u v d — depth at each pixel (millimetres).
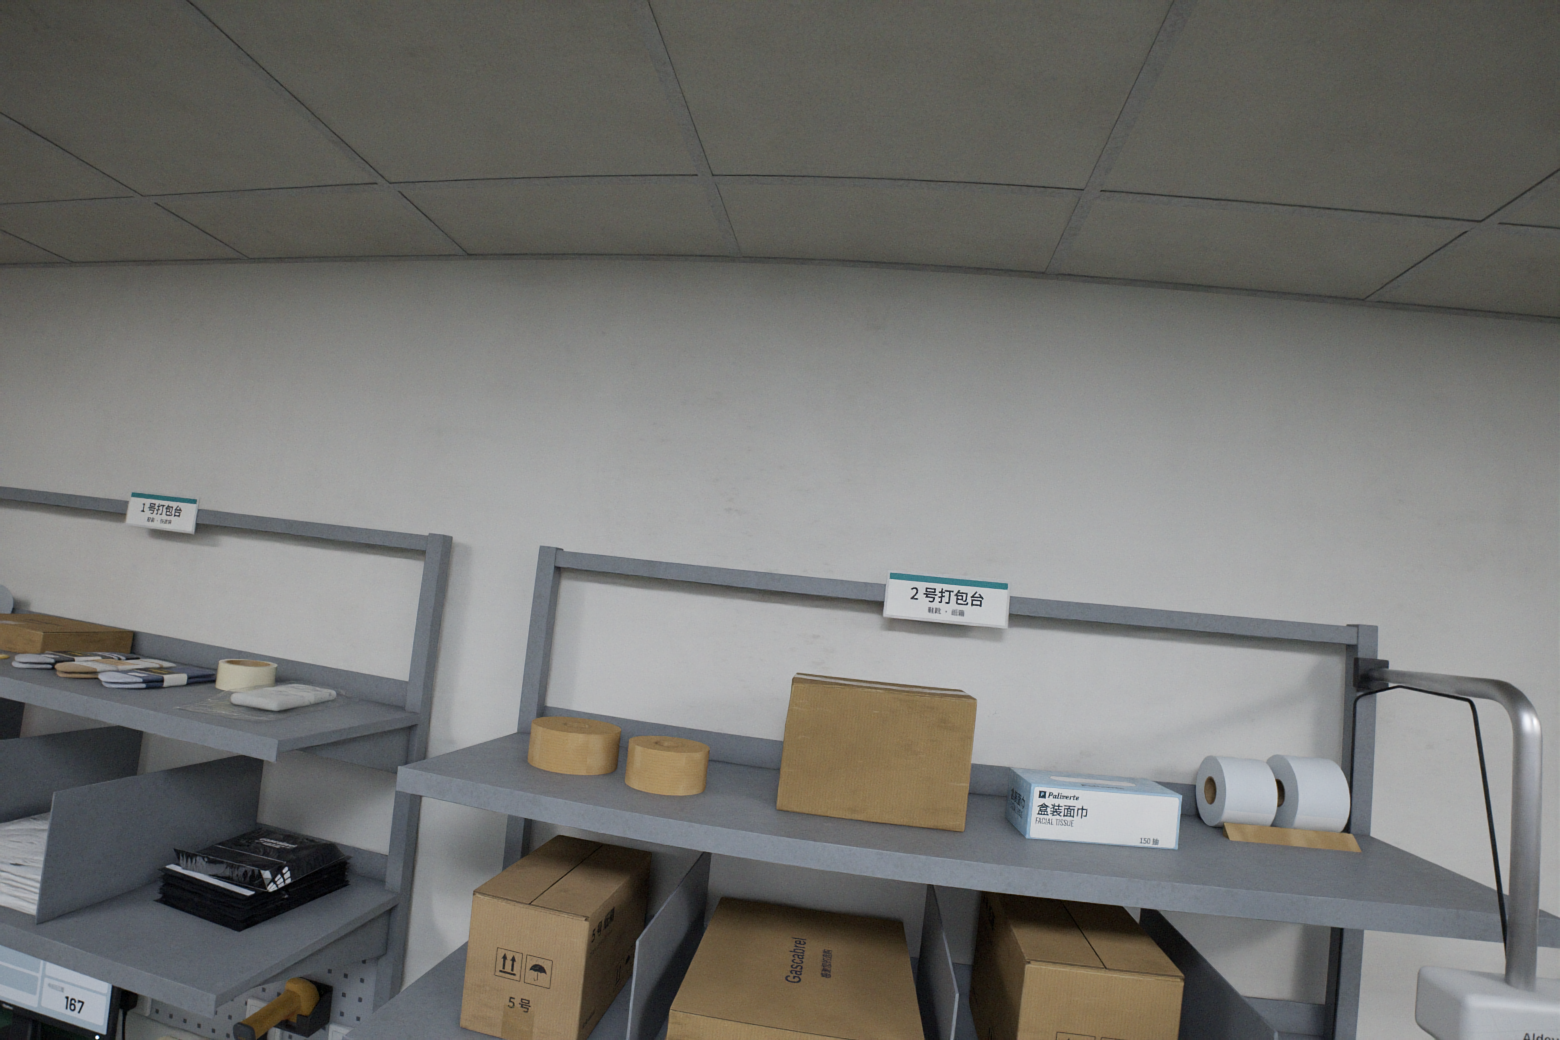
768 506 1366
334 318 1574
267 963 994
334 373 1553
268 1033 1323
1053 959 825
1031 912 973
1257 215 1045
